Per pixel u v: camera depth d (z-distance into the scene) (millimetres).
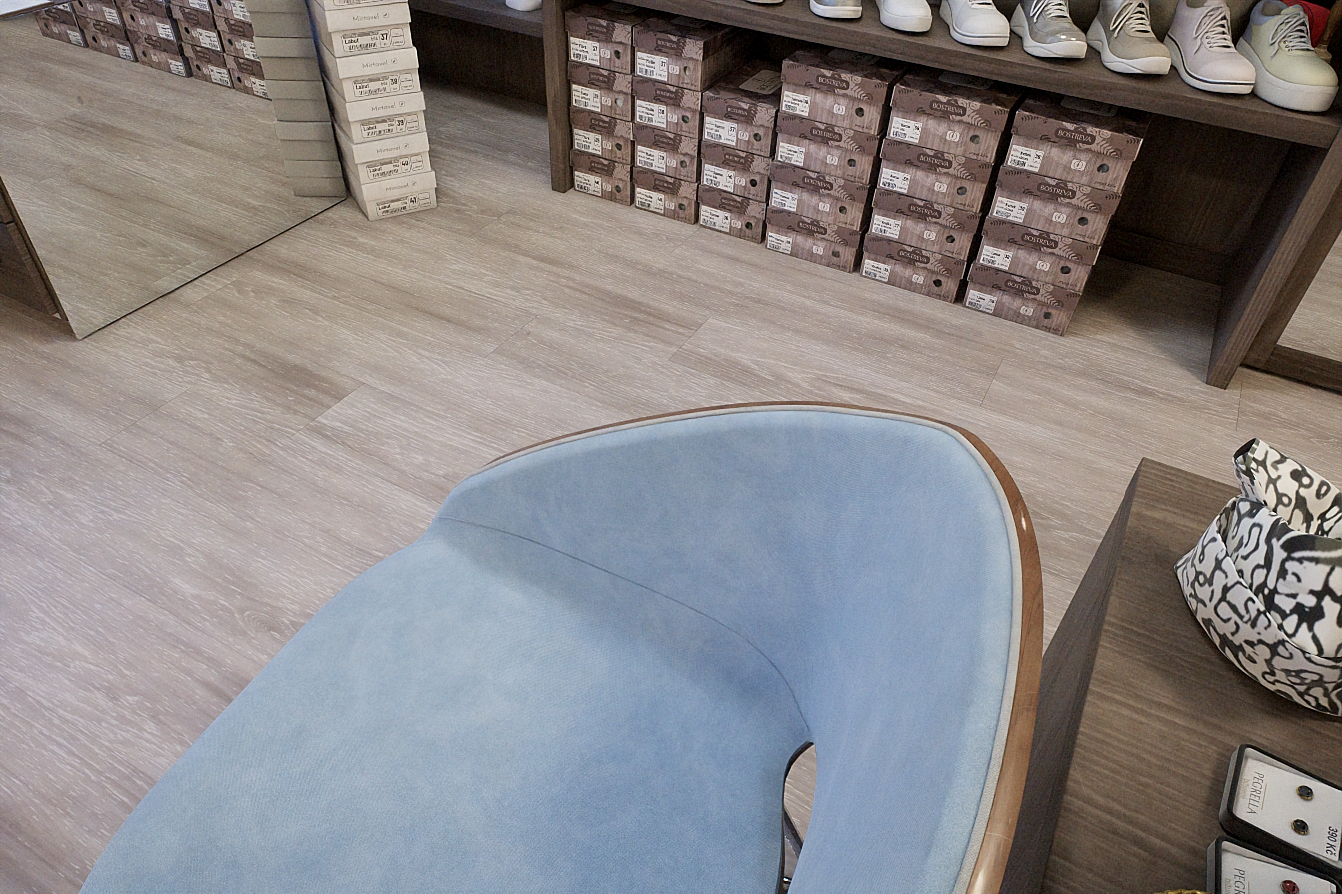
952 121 1882
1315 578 485
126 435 1667
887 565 649
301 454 1647
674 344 1952
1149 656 544
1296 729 510
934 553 584
